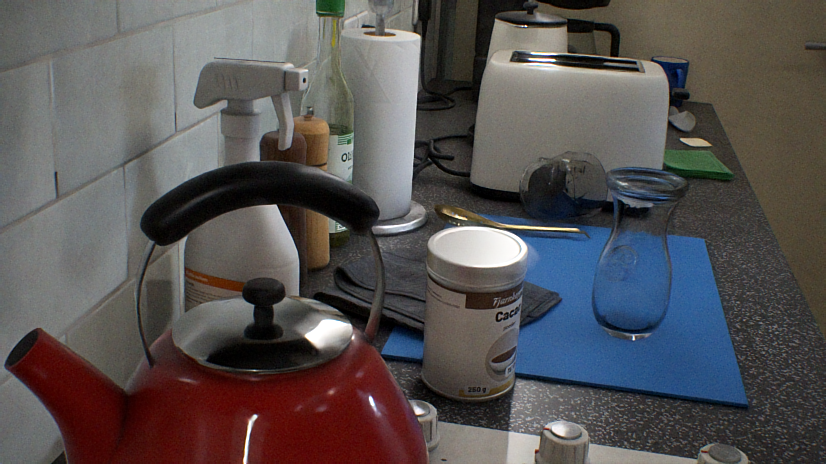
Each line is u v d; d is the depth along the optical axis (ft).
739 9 7.007
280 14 3.669
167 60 2.740
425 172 4.913
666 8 7.114
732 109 7.235
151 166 2.716
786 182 7.315
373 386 1.723
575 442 2.327
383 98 3.873
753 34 7.039
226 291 2.755
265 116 3.635
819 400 2.871
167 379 1.654
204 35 2.980
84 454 1.667
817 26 6.929
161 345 1.754
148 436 1.628
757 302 3.553
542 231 4.050
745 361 3.088
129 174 2.588
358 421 1.664
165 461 1.598
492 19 6.316
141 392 1.681
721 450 2.311
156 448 1.612
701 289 3.605
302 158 3.263
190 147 2.971
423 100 6.458
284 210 3.280
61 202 2.266
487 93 4.421
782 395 2.888
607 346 3.103
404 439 1.753
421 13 6.304
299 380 1.646
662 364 3.005
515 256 2.647
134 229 2.656
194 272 2.787
